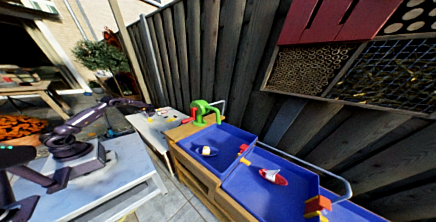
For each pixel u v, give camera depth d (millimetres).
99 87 3379
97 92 3310
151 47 1292
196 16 762
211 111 1135
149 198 748
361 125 486
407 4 258
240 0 565
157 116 1248
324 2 314
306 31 360
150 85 1879
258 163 651
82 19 2718
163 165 1115
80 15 2670
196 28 805
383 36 287
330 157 618
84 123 520
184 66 1082
